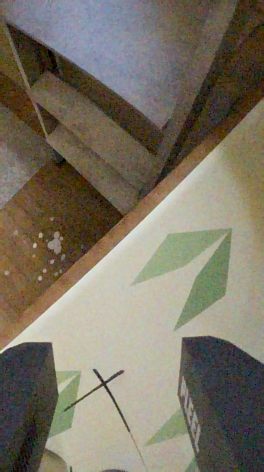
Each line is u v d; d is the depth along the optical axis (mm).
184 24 302
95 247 265
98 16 343
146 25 320
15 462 51
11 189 1157
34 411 68
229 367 67
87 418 245
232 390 58
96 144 599
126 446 234
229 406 53
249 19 269
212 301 239
